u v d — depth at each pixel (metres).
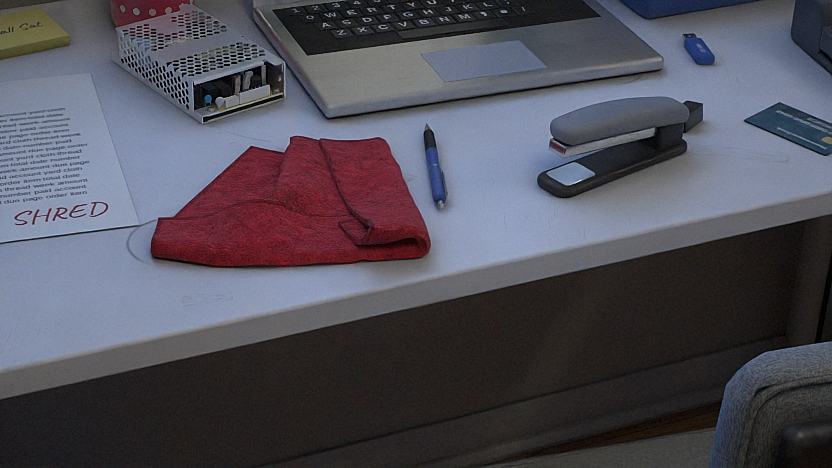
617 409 2.301
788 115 1.480
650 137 1.391
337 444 2.134
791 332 2.267
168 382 1.976
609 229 1.303
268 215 1.264
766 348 2.375
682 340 2.306
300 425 2.093
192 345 1.176
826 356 0.889
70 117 1.437
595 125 1.330
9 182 1.337
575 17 1.615
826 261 2.203
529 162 1.393
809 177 1.386
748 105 1.498
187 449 2.037
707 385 2.355
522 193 1.348
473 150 1.409
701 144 1.431
